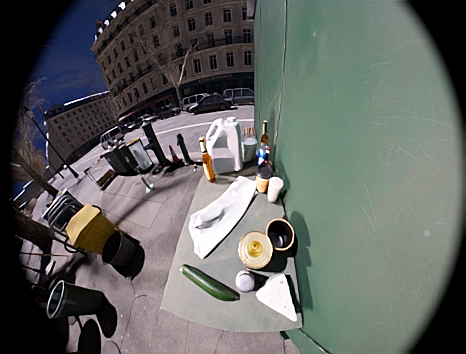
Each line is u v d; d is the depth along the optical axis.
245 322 0.161
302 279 0.203
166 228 1.247
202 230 0.344
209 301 0.198
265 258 0.186
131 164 2.145
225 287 0.214
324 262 0.143
